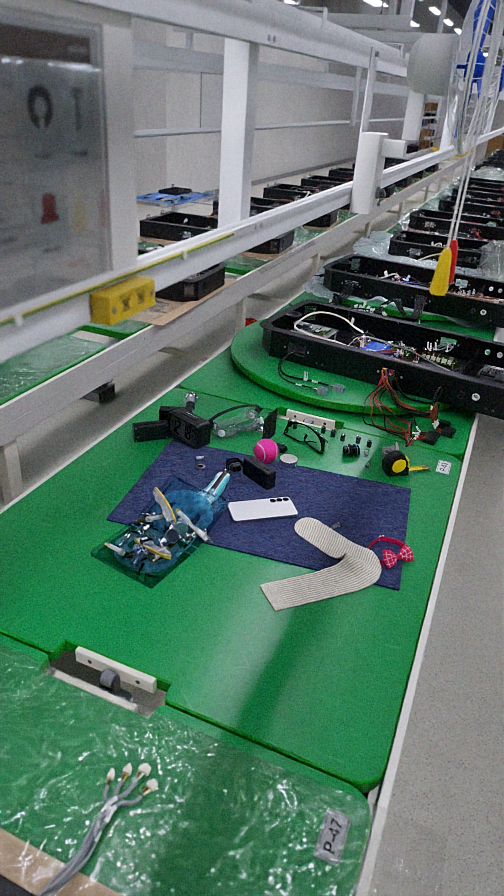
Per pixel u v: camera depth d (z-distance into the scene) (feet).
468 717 6.506
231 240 3.036
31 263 1.855
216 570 4.334
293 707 3.410
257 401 6.722
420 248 13.015
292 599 4.117
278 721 3.328
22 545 4.430
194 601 4.060
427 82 4.312
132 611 3.948
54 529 4.608
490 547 9.039
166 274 2.547
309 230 15.278
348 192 4.790
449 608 7.892
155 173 31.309
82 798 2.906
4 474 6.777
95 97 1.930
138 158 31.315
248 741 3.215
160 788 2.971
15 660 3.561
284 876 2.673
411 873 5.156
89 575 4.208
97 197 2.062
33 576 4.164
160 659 3.635
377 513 5.032
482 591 8.208
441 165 39.200
